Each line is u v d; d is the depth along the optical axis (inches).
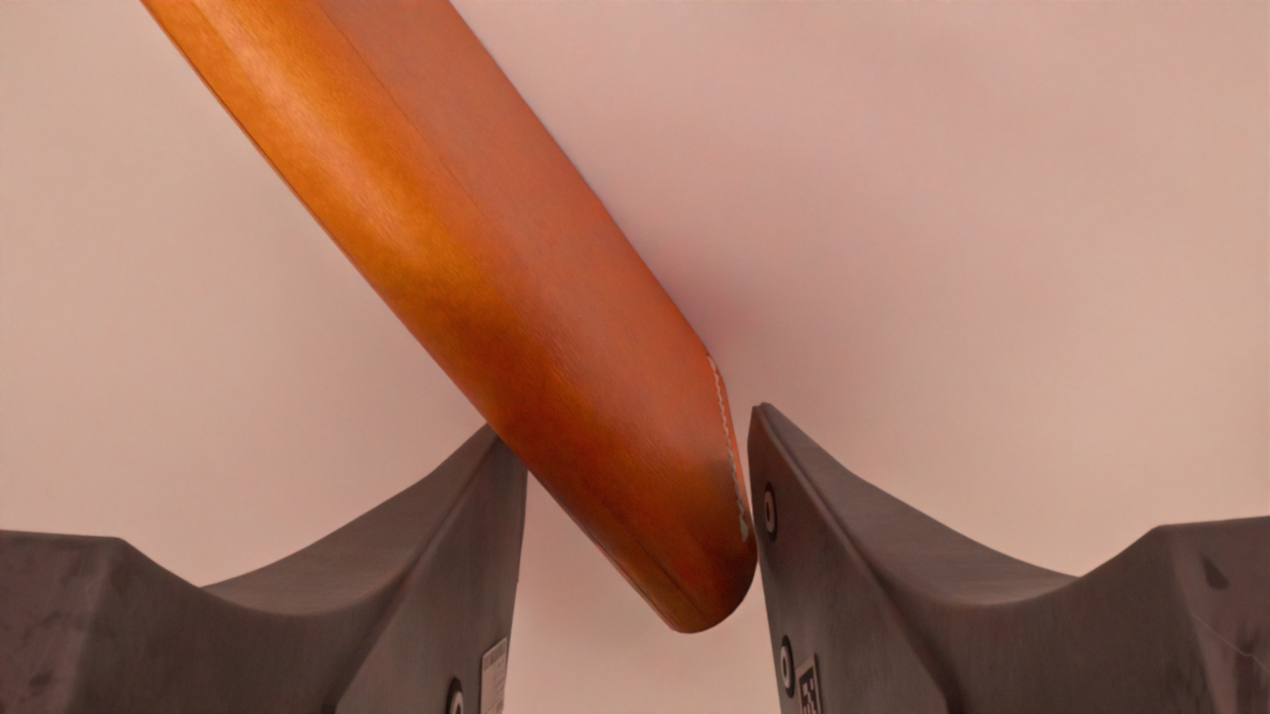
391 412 7.83
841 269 7.36
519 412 4.67
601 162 6.95
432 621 3.54
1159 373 7.83
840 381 7.79
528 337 4.59
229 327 7.46
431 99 4.78
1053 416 7.99
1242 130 6.86
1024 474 8.25
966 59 6.64
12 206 6.93
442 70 5.25
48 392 7.69
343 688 2.54
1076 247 7.30
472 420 7.88
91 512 8.26
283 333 7.50
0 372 7.59
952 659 2.51
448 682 3.81
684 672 9.18
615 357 5.17
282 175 4.41
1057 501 8.40
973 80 6.71
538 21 6.49
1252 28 6.48
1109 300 7.51
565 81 6.68
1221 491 8.43
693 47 6.59
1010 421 8.00
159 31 6.39
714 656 9.09
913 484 8.26
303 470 8.07
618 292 6.00
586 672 9.16
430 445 7.98
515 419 4.69
